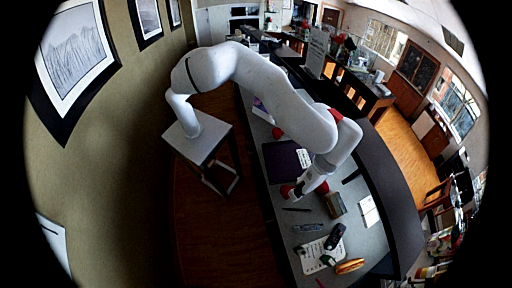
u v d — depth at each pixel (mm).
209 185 1272
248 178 1473
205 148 686
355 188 549
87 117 345
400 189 311
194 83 243
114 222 383
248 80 263
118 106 654
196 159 643
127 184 639
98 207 307
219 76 230
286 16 3390
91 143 372
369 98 1132
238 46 252
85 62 248
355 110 588
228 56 233
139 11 635
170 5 1316
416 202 951
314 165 336
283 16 3382
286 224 475
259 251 981
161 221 896
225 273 813
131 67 783
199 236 1041
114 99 604
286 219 489
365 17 2524
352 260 306
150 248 580
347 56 1300
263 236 1080
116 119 630
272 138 752
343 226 420
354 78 1282
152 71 1184
